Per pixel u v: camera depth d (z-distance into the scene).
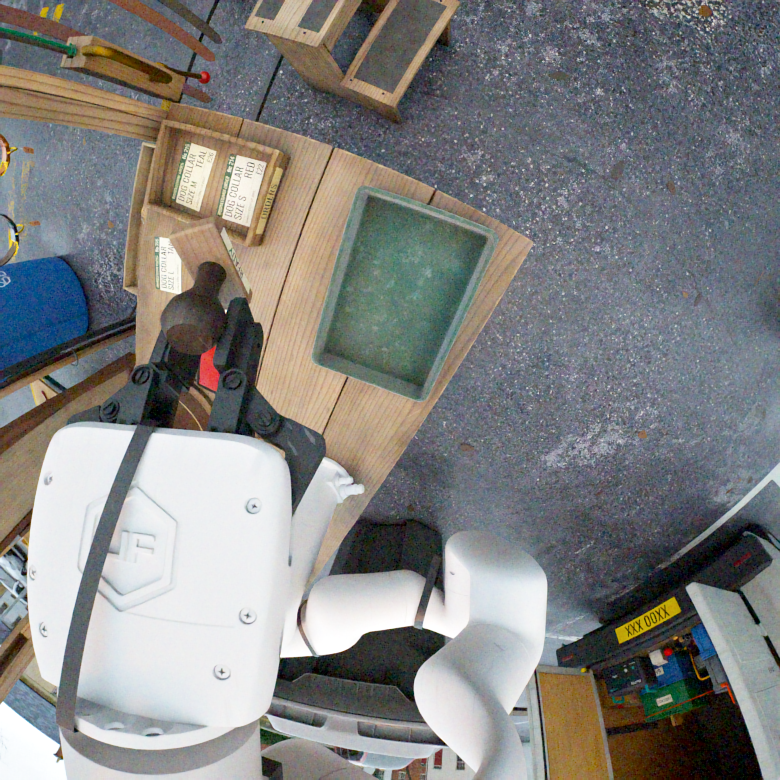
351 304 0.409
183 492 0.085
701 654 1.058
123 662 0.058
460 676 0.173
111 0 0.285
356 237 0.366
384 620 0.351
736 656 0.626
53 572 0.064
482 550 0.322
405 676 0.941
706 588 0.950
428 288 0.385
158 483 0.084
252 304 0.433
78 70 0.182
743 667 0.581
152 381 0.114
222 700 0.061
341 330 0.429
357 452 0.534
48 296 1.129
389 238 0.363
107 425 0.090
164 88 0.285
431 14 0.544
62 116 0.185
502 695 0.169
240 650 0.069
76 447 0.083
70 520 0.072
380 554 1.586
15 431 0.584
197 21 0.507
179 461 0.089
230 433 0.110
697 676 1.187
